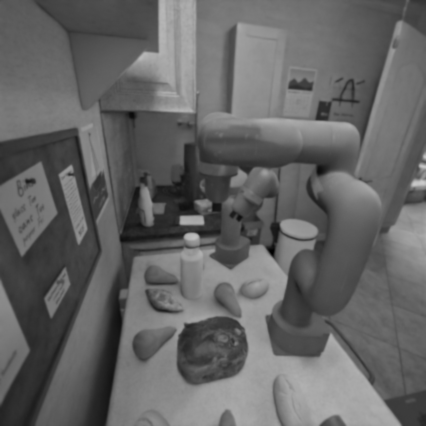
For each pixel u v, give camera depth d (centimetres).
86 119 64.0
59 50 48.1
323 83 202.7
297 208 254.3
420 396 123.2
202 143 34.3
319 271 39.4
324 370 54.5
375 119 165.5
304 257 51.0
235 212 68.2
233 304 68.2
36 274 33.7
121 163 111.8
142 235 101.9
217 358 48.4
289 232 174.1
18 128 32.8
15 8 32.9
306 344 56.0
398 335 159.8
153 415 41.7
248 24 155.9
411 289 205.3
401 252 264.2
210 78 179.5
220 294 70.1
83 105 60.2
